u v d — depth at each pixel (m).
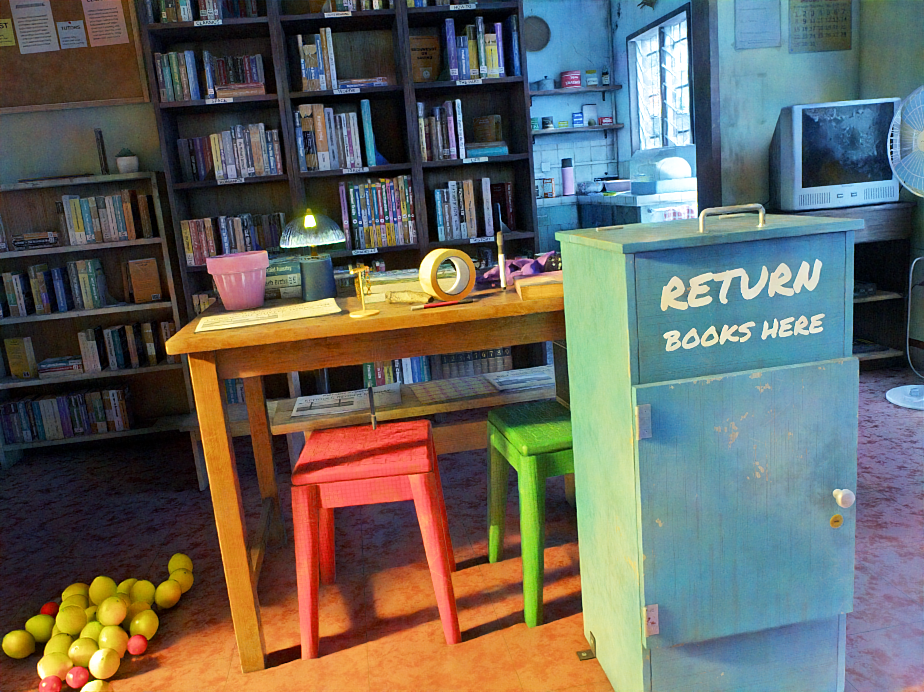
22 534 2.448
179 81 2.842
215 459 1.524
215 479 1.532
